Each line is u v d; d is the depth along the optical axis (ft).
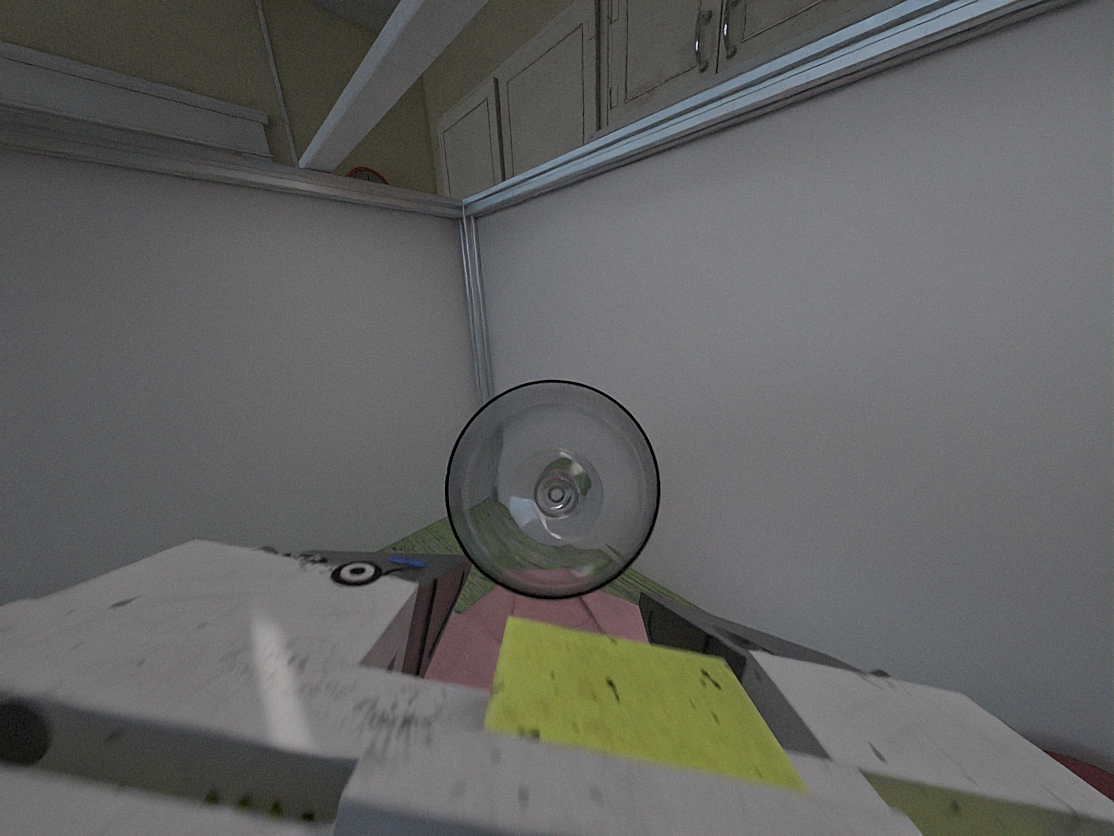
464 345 2.549
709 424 1.537
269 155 5.165
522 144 3.812
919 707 0.189
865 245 1.051
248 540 1.833
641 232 1.540
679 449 1.674
